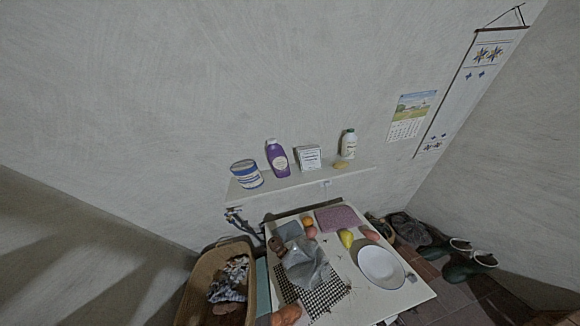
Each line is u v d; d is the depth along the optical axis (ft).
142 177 1.821
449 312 2.912
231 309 2.354
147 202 2.086
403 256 3.462
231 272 2.993
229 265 3.058
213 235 3.081
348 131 1.992
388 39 1.555
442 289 3.233
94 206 1.901
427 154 3.201
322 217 2.652
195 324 2.233
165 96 1.364
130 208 2.075
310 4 1.226
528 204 2.443
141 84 1.267
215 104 1.517
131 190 1.897
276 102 1.667
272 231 2.587
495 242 3.048
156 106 1.395
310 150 1.848
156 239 2.540
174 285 2.560
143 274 2.164
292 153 2.214
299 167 2.216
